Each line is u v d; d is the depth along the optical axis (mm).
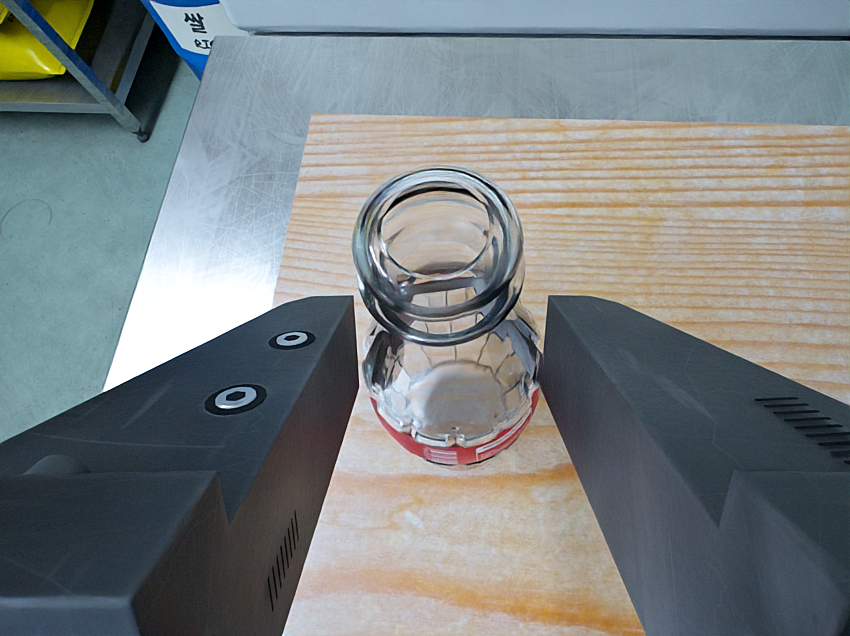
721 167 260
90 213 1302
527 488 210
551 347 108
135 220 1286
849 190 250
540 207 258
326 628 196
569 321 94
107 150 1374
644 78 285
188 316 249
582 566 198
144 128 1394
